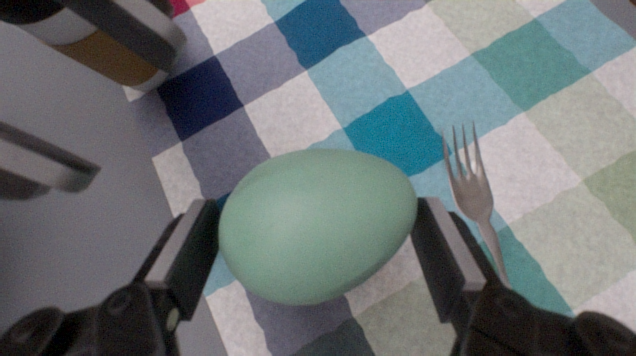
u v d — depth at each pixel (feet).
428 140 0.669
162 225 0.704
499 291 0.218
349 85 0.720
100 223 0.723
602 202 0.603
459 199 0.629
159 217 0.710
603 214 0.597
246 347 0.607
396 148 0.672
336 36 0.755
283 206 0.270
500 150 0.651
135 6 0.208
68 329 0.215
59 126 0.809
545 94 0.668
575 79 0.670
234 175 0.704
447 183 0.644
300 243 0.262
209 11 0.842
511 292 0.217
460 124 0.675
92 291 0.682
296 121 0.724
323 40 0.761
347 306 0.606
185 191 0.708
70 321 0.221
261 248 0.270
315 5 0.786
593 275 0.572
